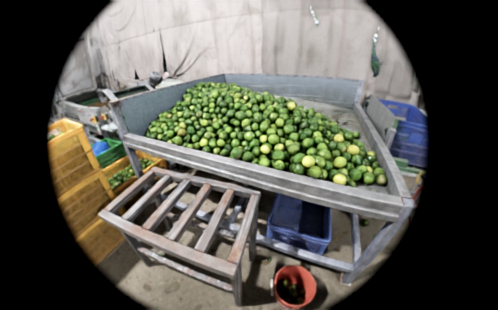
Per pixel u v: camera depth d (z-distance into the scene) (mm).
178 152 934
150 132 1271
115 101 1051
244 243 587
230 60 2437
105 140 2125
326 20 1683
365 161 812
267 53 2140
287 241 1095
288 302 738
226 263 522
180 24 2535
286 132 908
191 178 917
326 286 860
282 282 840
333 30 1701
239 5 2038
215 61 2551
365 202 578
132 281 898
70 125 912
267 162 781
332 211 1361
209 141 987
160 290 872
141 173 1348
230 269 504
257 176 755
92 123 2173
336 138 906
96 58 3820
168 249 564
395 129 915
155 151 1027
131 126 1197
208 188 847
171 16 2500
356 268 751
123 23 2988
